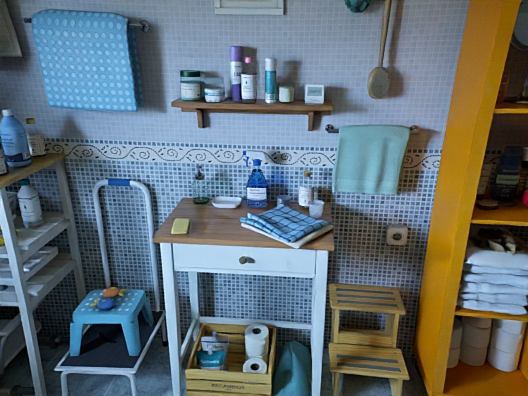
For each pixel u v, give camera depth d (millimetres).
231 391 1844
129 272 2130
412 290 2017
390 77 1694
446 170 1635
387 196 1867
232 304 2142
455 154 1549
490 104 1361
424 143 1772
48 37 1649
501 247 1580
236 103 1651
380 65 1639
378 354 1873
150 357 2134
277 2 1631
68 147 1926
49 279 1884
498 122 1720
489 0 1360
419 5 1602
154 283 2096
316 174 1861
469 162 1429
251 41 1695
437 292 1696
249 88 1633
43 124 1899
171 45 1730
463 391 1778
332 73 1708
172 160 1901
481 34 1396
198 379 1986
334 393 1845
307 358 2050
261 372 1895
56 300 2225
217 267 1615
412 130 1698
